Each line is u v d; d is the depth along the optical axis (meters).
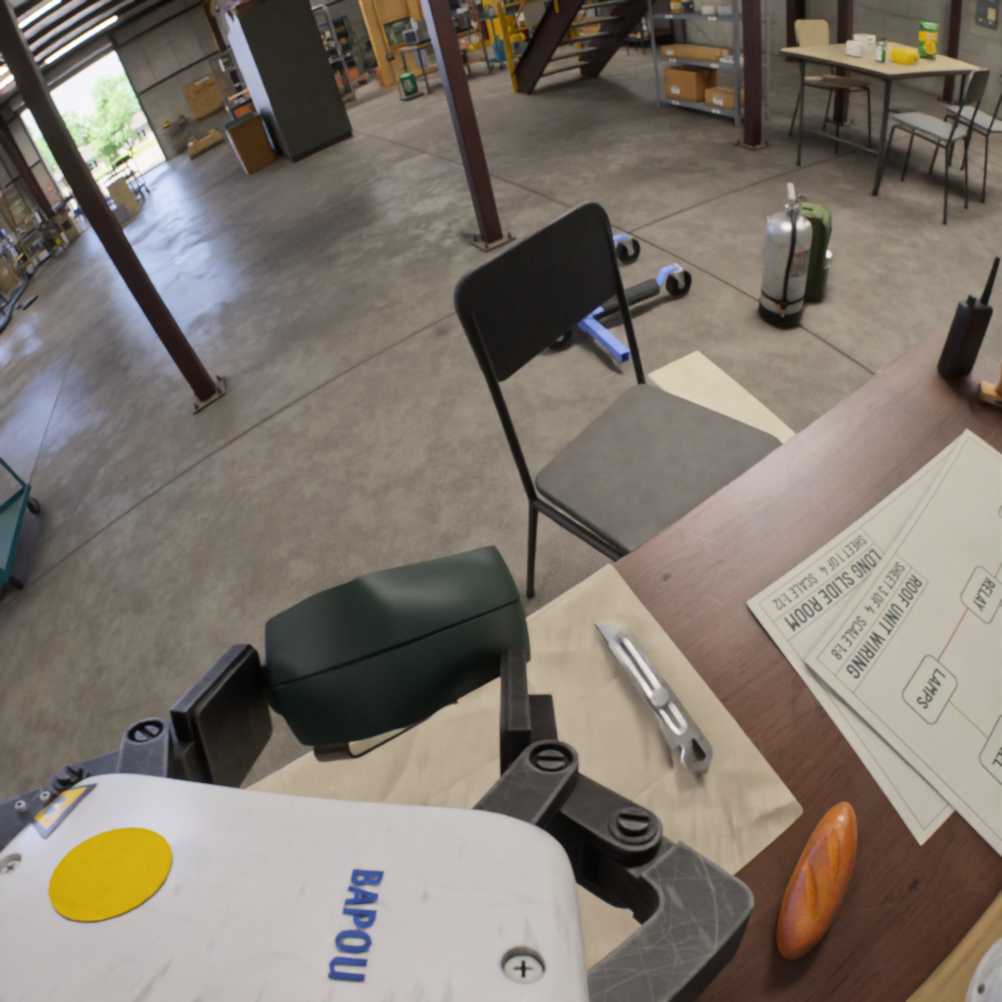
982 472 0.517
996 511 0.484
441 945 0.055
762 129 3.414
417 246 3.039
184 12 11.405
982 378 0.608
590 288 0.984
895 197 2.448
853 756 0.399
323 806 0.081
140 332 3.565
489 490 1.707
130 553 1.962
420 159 4.379
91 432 2.768
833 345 1.776
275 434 2.180
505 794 0.095
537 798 0.093
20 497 2.330
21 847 0.059
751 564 0.538
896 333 1.749
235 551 1.811
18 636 1.845
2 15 1.017
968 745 0.365
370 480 1.862
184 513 2.020
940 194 2.423
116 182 8.397
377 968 0.051
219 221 5.060
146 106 12.681
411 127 5.491
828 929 0.323
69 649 1.720
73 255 8.122
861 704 0.419
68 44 9.161
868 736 0.404
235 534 1.864
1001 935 0.256
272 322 2.893
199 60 12.651
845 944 0.311
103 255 6.563
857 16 4.144
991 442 0.543
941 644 0.425
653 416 1.094
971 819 0.328
